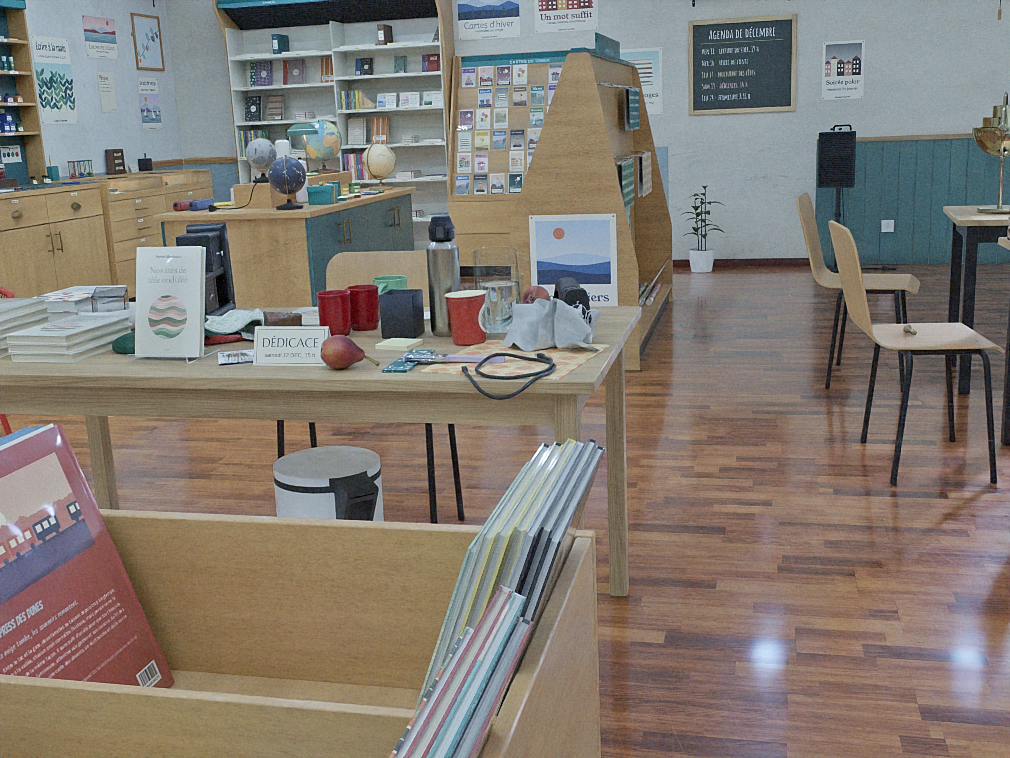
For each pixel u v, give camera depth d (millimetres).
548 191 5251
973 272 4524
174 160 9418
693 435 4241
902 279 4872
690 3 8344
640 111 6991
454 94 8722
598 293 5307
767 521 3329
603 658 2536
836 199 8133
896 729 2197
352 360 2170
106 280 7569
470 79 8804
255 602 1241
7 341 2394
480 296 2337
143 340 2357
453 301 2334
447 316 2454
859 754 2119
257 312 2542
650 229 7149
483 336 2363
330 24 8698
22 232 6708
